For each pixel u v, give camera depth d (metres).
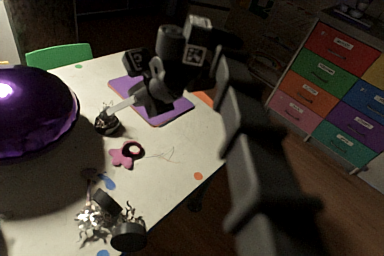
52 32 1.235
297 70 1.819
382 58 1.459
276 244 0.150
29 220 0.586
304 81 1.819
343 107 1.716
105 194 0.589
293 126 2.098
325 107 1.797
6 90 0.580
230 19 2.625
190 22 0.343
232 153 0.232
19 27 1.020
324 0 1.974
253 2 2.321
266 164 0.198
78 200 0.648
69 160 0.723
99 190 0.601
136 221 0.631
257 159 0.199
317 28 1.616
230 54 0.327
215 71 0.346
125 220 0.642
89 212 0.616
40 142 0.594
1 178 0.638
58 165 0.703
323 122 1.854
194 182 0.779
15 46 1.034
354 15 1.515
